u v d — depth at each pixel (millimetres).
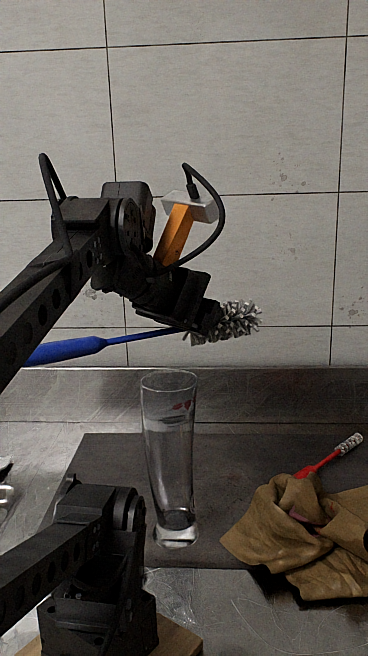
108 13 971
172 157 1037
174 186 1053
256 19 958
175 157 1037
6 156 1057
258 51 973
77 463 1047
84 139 1038
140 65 993
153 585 754
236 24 963
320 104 992
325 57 969
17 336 385
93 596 620
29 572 413
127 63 993
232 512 895
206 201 671
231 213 1061
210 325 701
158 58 987
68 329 1155
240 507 907
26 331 432
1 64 1008
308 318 1114
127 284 654
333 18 950
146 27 974
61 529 515
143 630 620
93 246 522
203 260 1092
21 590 449
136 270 651
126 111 1018
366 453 1048
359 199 1037
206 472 1005
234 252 1084
